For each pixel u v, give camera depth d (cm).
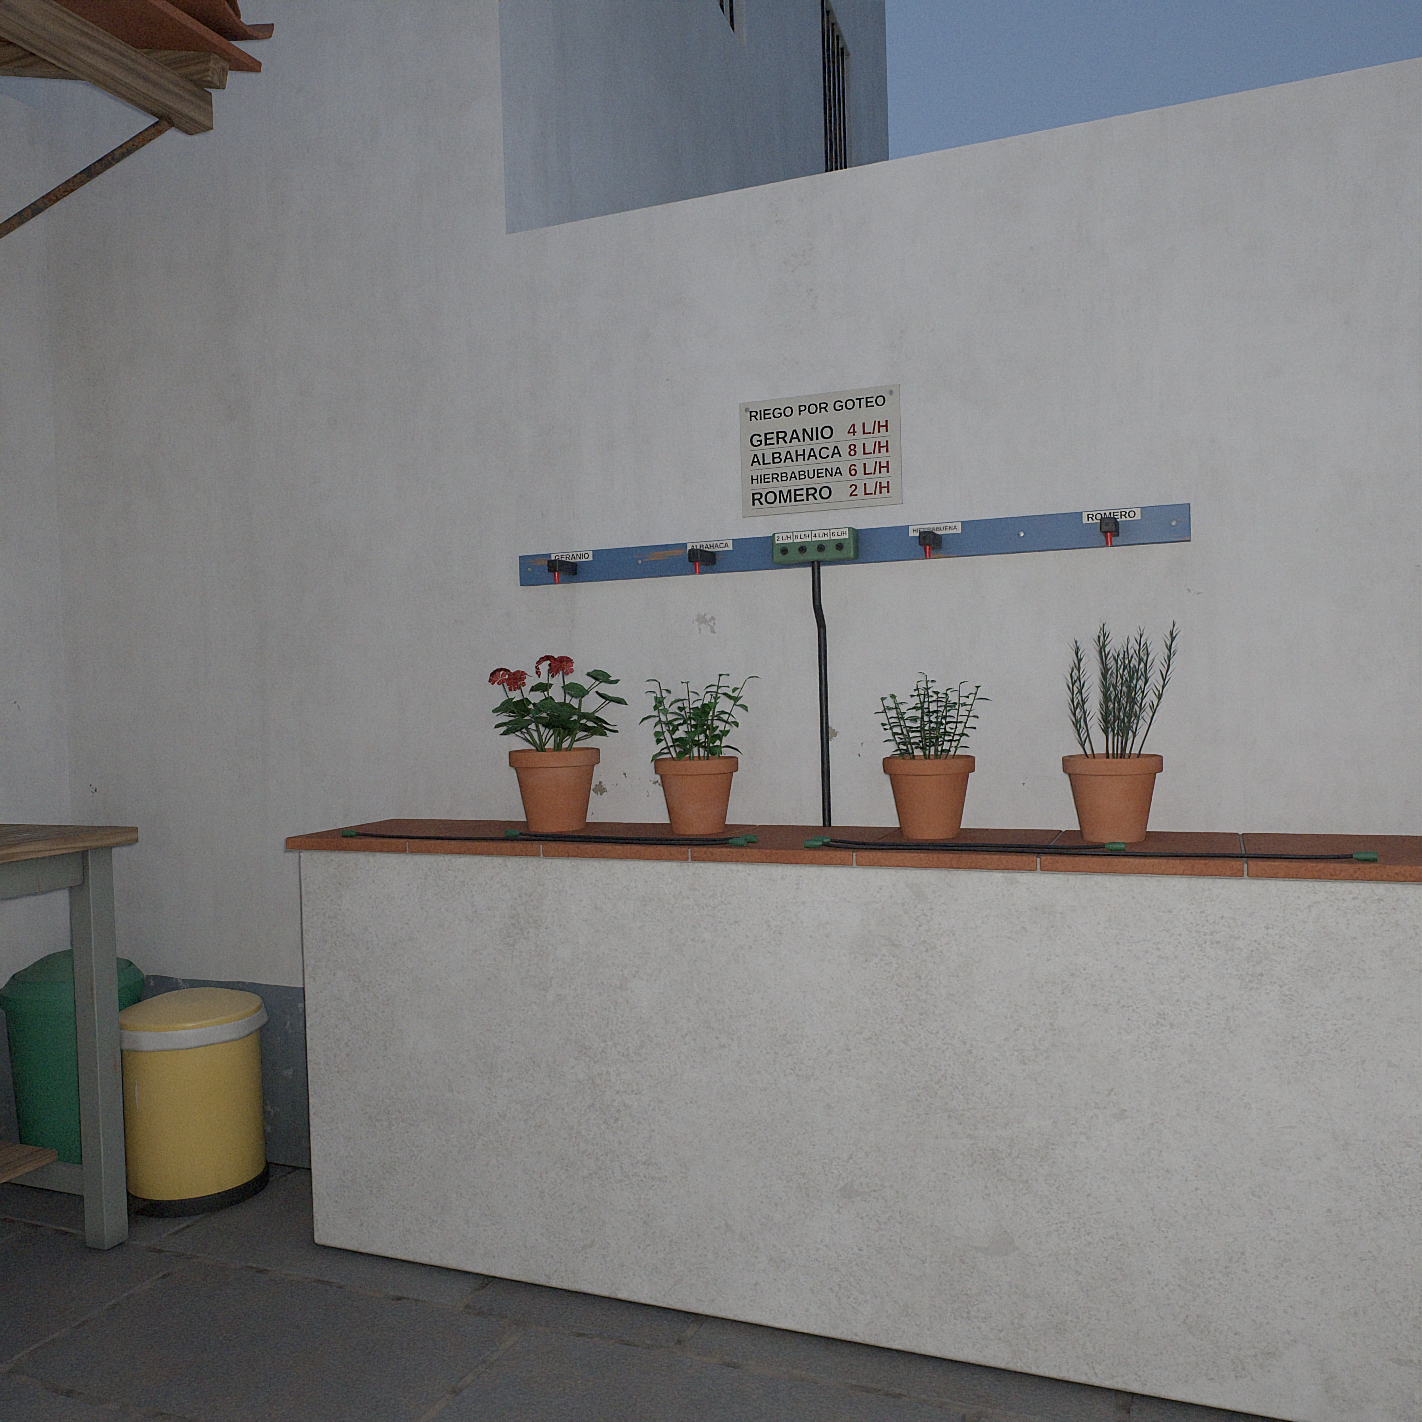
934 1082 190.5
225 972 285.4
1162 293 203.2
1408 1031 165.5
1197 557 202.8
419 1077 227.4
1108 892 179.6
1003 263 213.0
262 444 275.8
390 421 262.4
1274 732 199.2
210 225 279.2
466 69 252.5
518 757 230.5
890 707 209.5
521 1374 191.5
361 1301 216.1
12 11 198.8
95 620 297.3
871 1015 193.9
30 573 293.4
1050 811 213.2
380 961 229.8
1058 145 208.7
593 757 233.1
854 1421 176.7
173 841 290.1
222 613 282.0
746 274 230.9
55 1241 244.2
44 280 298.4
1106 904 179.7
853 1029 195.1
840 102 617.4
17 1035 268.7
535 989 217.2
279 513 274.7
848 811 226.9
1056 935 182.6
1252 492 199.3
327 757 272.2
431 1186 227.2
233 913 283.9
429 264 257.4
